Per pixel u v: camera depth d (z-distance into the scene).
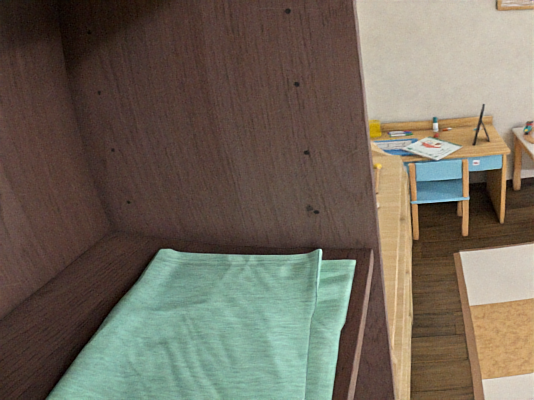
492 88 2.539
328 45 0.340
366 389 0.395
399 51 2.562
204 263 0.331
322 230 0.363
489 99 2.550
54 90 0.348
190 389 0.170
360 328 0.246
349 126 0.348
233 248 0.367
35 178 0.301
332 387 0.184
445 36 2.526
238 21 0.345
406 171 2.154
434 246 2.005
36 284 0.260
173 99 0.360
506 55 2.506
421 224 2.263
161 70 0.357
